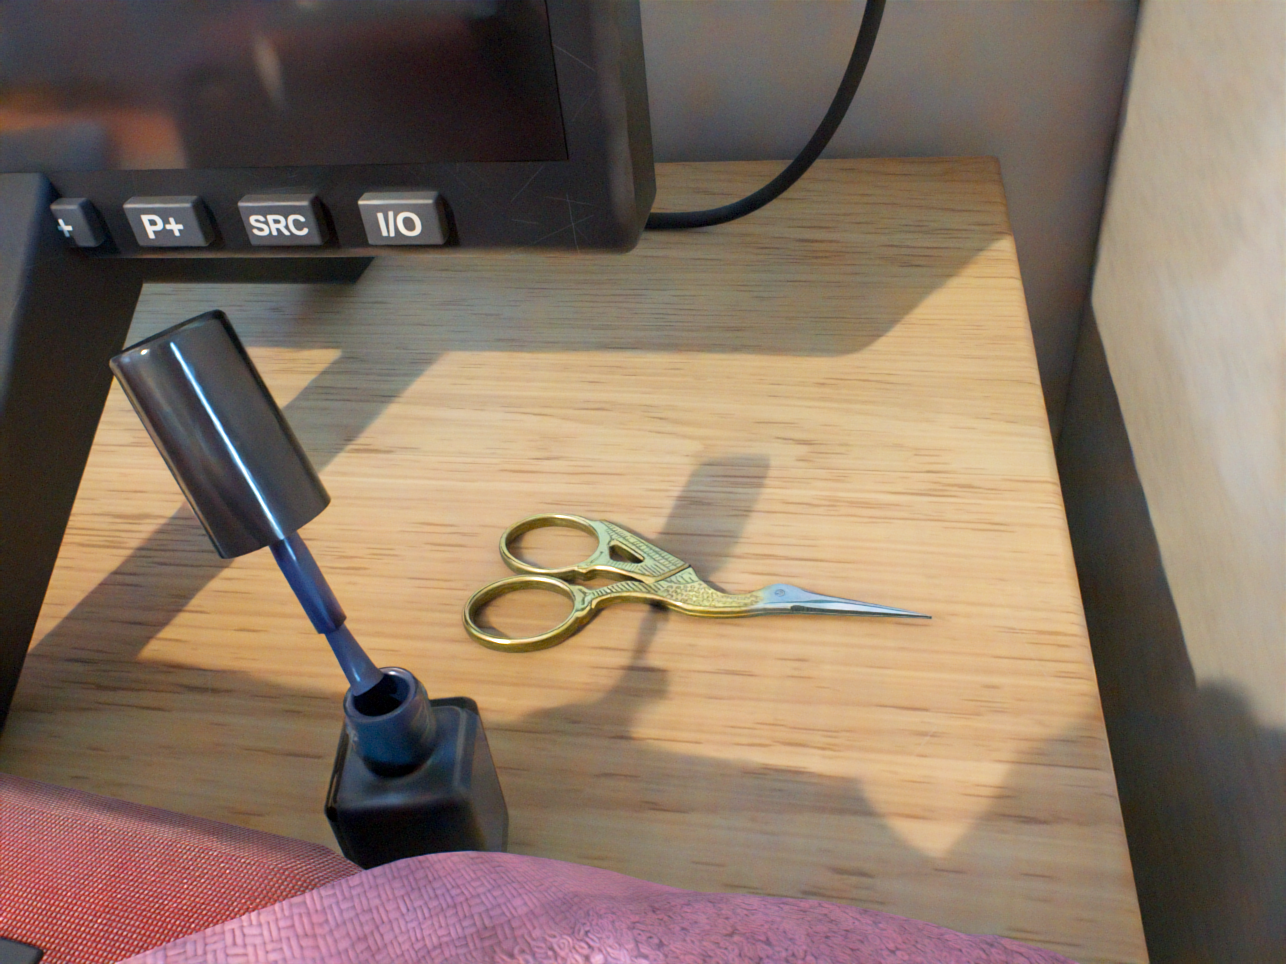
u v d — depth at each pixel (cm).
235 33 18.3
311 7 17.8
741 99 39.3
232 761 19.6
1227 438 24.7
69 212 20.8
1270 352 22.3
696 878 16.9
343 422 27.8
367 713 15.4
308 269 30.7
